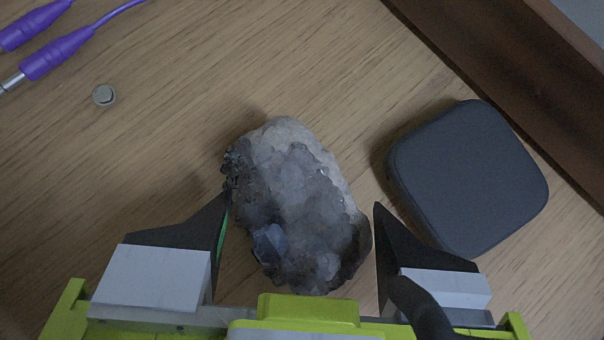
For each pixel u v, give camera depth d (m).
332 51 0.298
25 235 0.250
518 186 0.259
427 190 0.253
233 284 0.254
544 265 0.274
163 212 0.261
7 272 0.244
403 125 0.289
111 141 0.269
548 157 0.293
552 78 0.238
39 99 0.271
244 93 0.284
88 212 0.257
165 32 0.290
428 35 0.295
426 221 0.250
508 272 0.271
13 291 0.242
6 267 0.245
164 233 0.177
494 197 0.256
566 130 0.257
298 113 0.284
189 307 0.148
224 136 0.276
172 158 0.269
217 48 0.291
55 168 0.261
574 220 0.283
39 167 0.261
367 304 0.258
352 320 0.139
